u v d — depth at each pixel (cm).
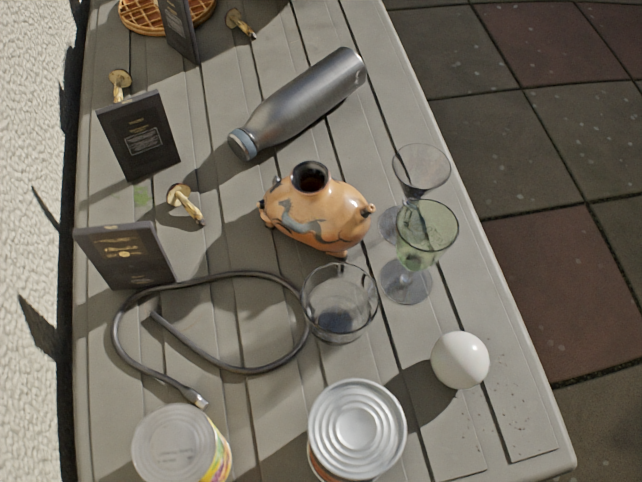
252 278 65.2
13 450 45.1
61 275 68.8
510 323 63.3
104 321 61.7
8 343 49.7
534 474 54.7
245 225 69.2
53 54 77.6
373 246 68.2
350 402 46.5
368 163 75.2
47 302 62.4
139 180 72.7
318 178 61.0
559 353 120.5
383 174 74.3
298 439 55.7
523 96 163.5
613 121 160.1
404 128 78.9
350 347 61.1
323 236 61.1
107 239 53.7
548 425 57.2
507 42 176.8
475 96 162.6
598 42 180.8
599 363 119.4
